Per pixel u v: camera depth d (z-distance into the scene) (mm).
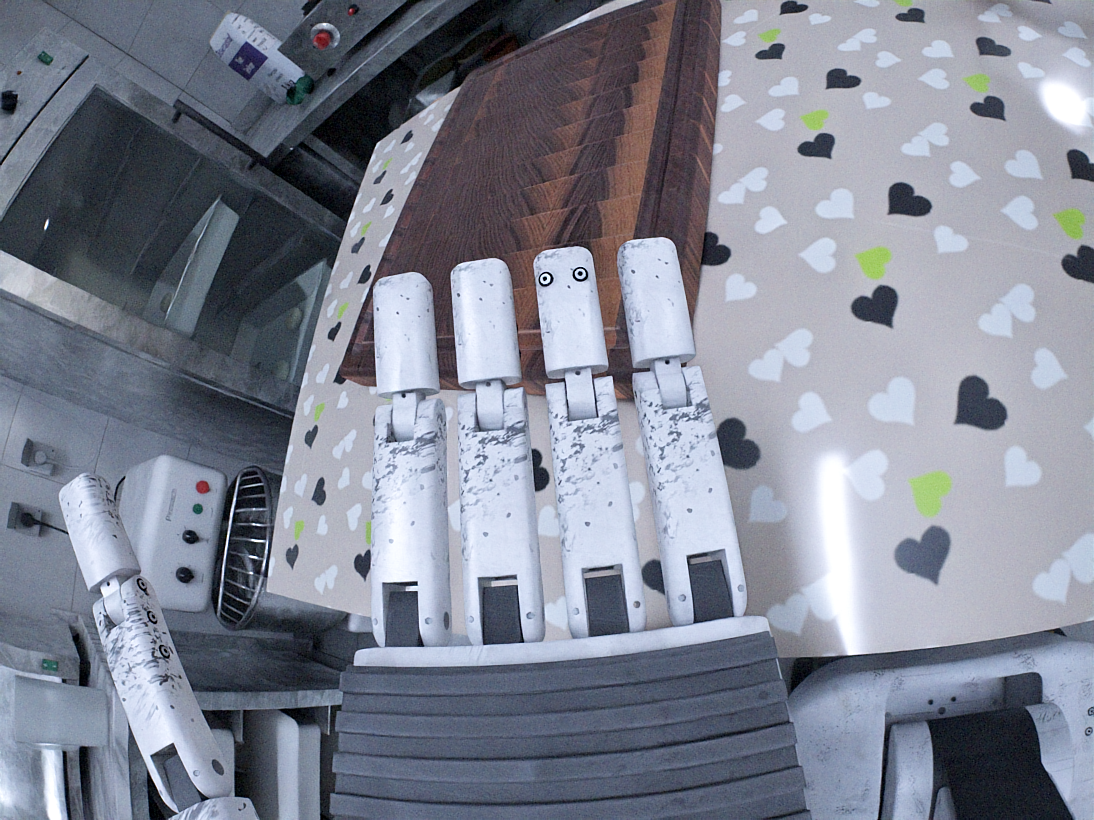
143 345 732
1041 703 320
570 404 104
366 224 616
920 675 425
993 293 191
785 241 273
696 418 98
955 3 233
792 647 202
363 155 1202
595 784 58
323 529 441
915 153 235
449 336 360
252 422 1092
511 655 75
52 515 947
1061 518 145
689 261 279
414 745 64
